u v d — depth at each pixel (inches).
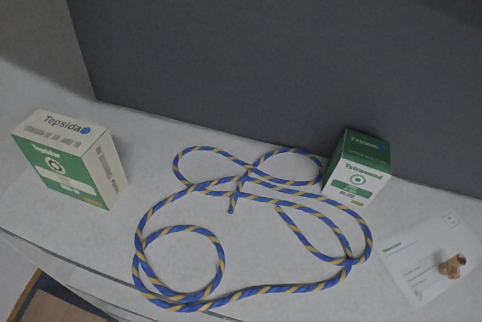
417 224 17.67
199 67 18.22
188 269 14.19
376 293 14.20
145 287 13.08
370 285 14.50
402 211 18.33
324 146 20.46
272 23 14.86
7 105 14.60
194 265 14.38
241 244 15.50
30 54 15.23
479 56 12.73
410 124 17.09
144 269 13.43
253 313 13.01
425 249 16.29
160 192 17.35
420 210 18.54
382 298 14.02
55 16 16.19
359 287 14.38
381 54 14.44
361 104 17.08
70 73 19.24
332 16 13.74
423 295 14.18
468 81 13.91
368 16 13.22
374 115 17.39
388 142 18.62
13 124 15.40
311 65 16.09
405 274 15.05
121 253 14.32
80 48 19.45
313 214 17.15
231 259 14.83
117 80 20.95
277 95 18.25
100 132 13.47
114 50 18.87
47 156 13.21
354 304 13.71
